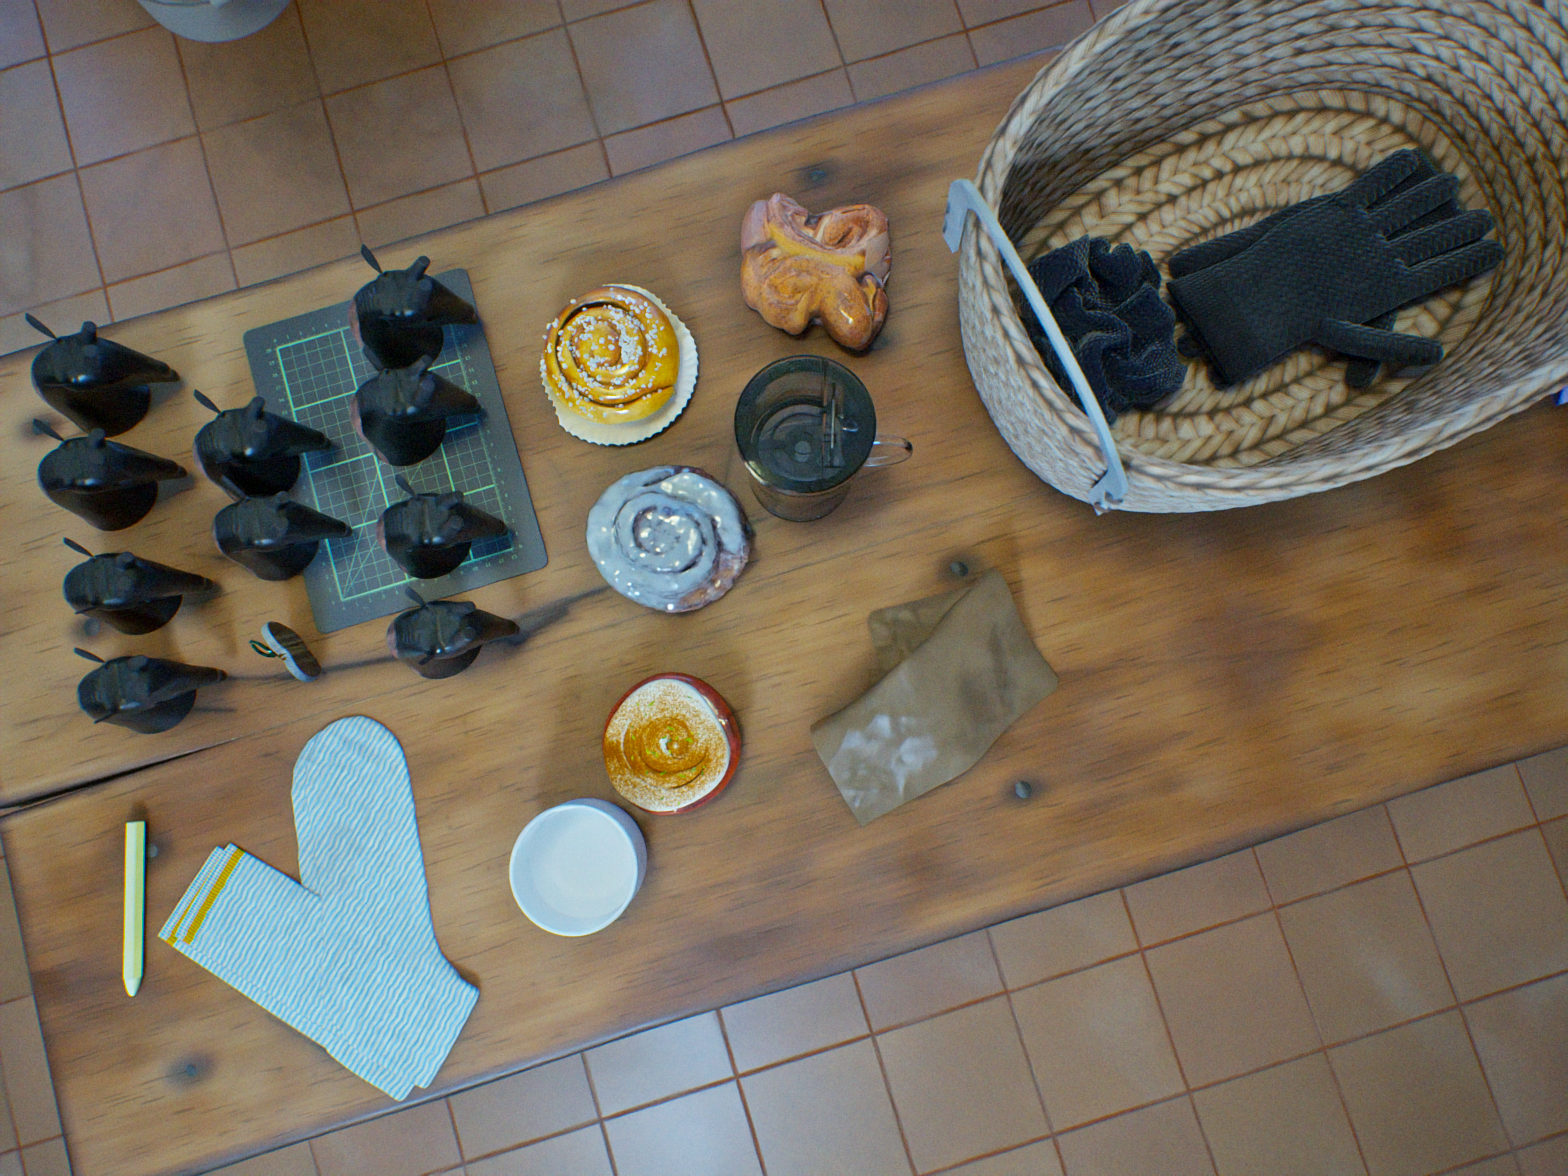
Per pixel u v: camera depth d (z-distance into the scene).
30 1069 1.494
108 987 0.745
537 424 0.789
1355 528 0.771
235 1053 0.739
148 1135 0.733
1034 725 0.758
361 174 1.640
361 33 1.667
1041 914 1.499
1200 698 0.759
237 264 1.626
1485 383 0.656
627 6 1.667
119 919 0.751
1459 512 0.771
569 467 0.784
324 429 0.787
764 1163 1.466
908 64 1.648
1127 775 0.753
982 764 0.755
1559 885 1.494
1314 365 0.773
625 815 0.727
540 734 0.762
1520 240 0.762
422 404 0.702
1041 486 0.777
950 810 0.751
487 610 0.772
